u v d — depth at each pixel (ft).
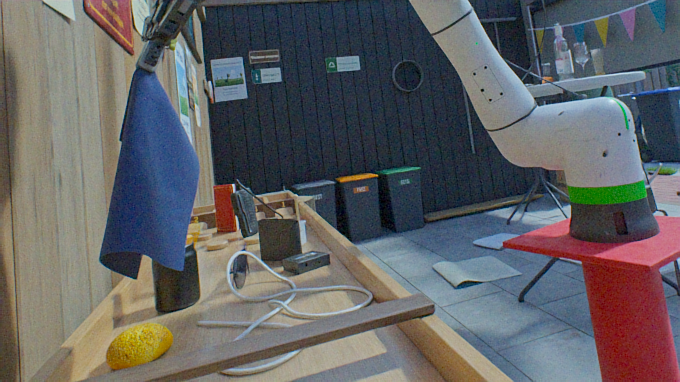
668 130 21.689
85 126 2.877
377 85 16.936
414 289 9.568
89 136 2.933
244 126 15.800
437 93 17.588
